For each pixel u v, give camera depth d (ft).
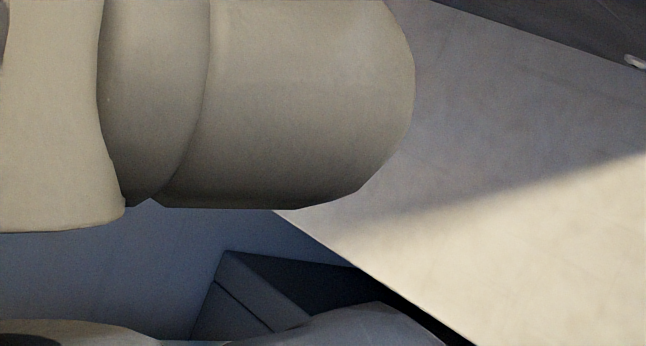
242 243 1.528
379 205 0.516
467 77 0.485
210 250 1.471
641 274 0.382
